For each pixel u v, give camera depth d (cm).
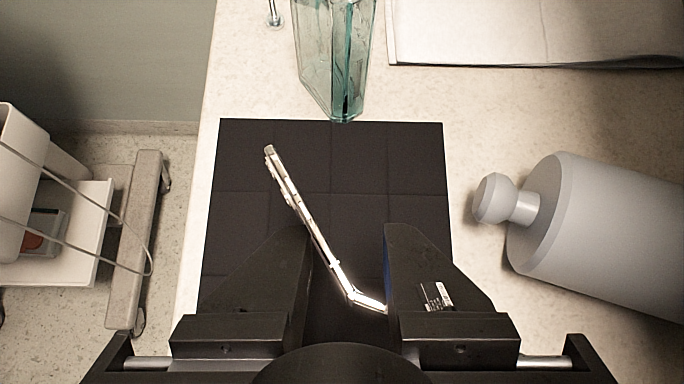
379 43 43.4
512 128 40.3
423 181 38.3
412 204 37.6
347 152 39.2
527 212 31.2
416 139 39.7
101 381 12.1
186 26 92.2
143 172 120.4
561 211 27.7
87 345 118.0
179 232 129.1
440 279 16.1
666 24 40.8
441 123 40.3
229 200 37.5
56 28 93.5
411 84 41.8
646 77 42.4
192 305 34.4
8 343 117.9
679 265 27.0
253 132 39.7
